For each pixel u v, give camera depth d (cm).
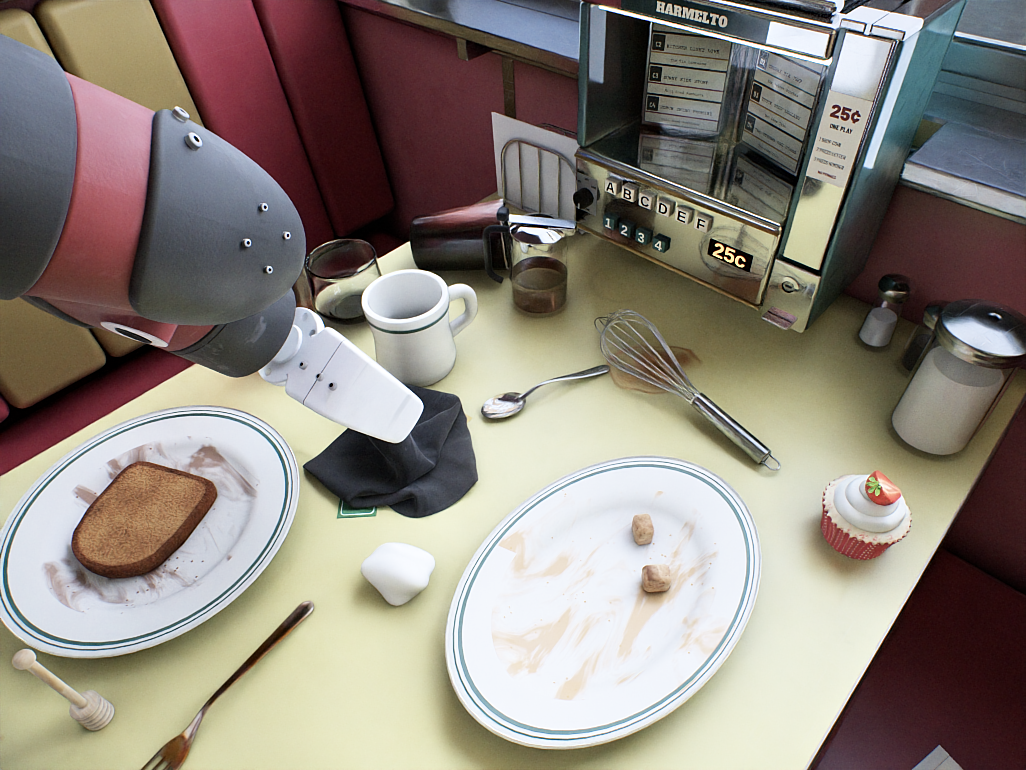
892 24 50.2
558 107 97.8
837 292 72.2
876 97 53.1
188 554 59.3
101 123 23.4
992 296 70.7
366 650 53.7
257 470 64.2
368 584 57.7
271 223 30.6
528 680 49.8
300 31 114.5
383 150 135.7
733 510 58.5
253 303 31.9
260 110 114.5
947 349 57.4
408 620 55.3
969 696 76.9
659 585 54.3
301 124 121.2
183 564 58.7
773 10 55.4
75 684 52.7
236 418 68.4
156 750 49.1
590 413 70.2
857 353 74.8
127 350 113.1
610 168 75.5
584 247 90.8
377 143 133.4
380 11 97.8
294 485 62.3
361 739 49.1
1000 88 65.3
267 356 46.6
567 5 91.9
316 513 62.9
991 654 80.1
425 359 71.2
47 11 90.3
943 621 83.1
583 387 72.8
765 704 49.7
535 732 46.7
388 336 68.6
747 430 65.4
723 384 72.3
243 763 48.3
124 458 66.1
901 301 70.3
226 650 54.1
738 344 76.5
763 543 59.0
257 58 111.1
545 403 71.4
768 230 65.9
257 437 66.7
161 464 66.5
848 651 52.2
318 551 60.1
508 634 52.7
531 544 57.7
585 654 51.9
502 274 87.3
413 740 49.0
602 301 82.7
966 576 87.0
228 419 68.4
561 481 61.3
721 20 58.1
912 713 75.9
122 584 57.5
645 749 48.0
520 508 59.5
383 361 72.3
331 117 124.0
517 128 89.7
